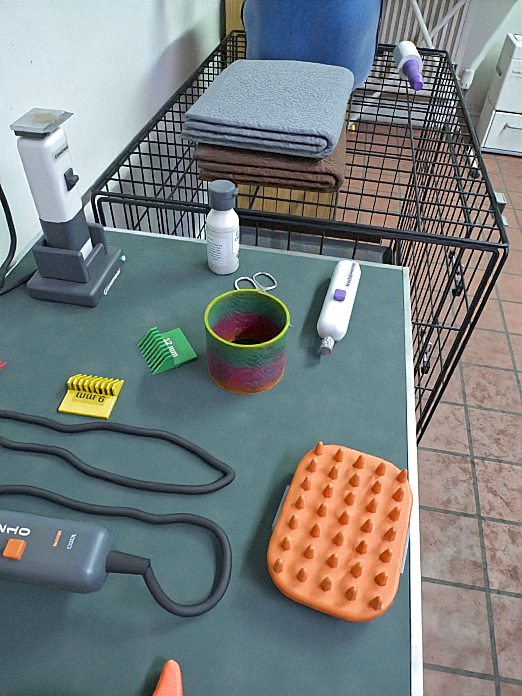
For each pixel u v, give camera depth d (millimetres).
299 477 371
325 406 448
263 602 330
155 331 485
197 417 435
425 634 874
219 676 299
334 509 354
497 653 854
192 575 341
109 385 440
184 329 511
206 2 1200
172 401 446
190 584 337
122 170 890
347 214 1860
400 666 306
